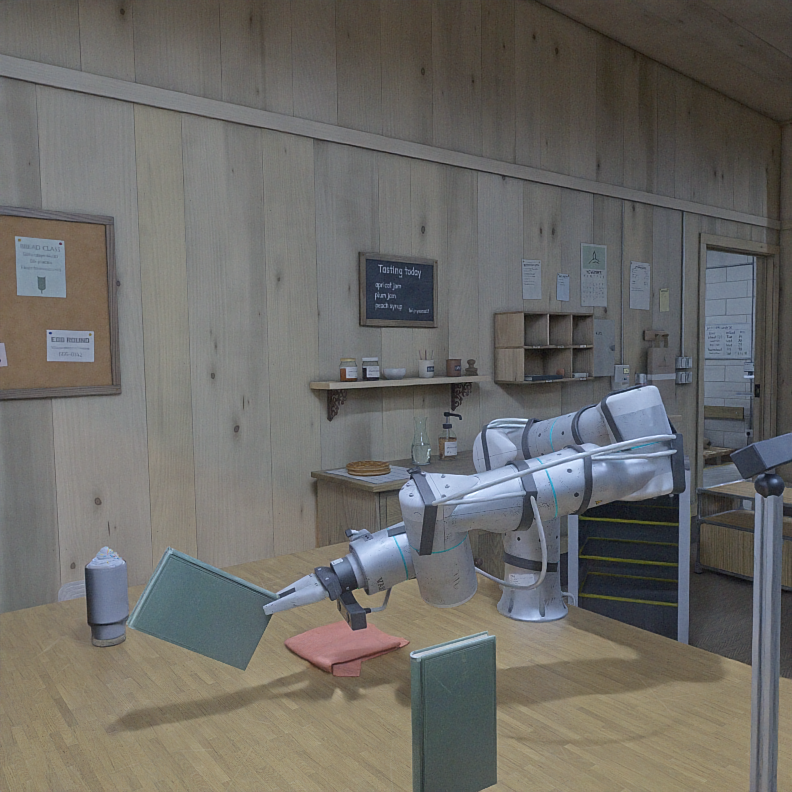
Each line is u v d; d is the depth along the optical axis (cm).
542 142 381.6
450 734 92.6
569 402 405.2
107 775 100.8
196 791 96.7
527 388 383.0
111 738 110.5
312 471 294.7
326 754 105.1
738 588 395.1
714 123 486.0
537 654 138.4
